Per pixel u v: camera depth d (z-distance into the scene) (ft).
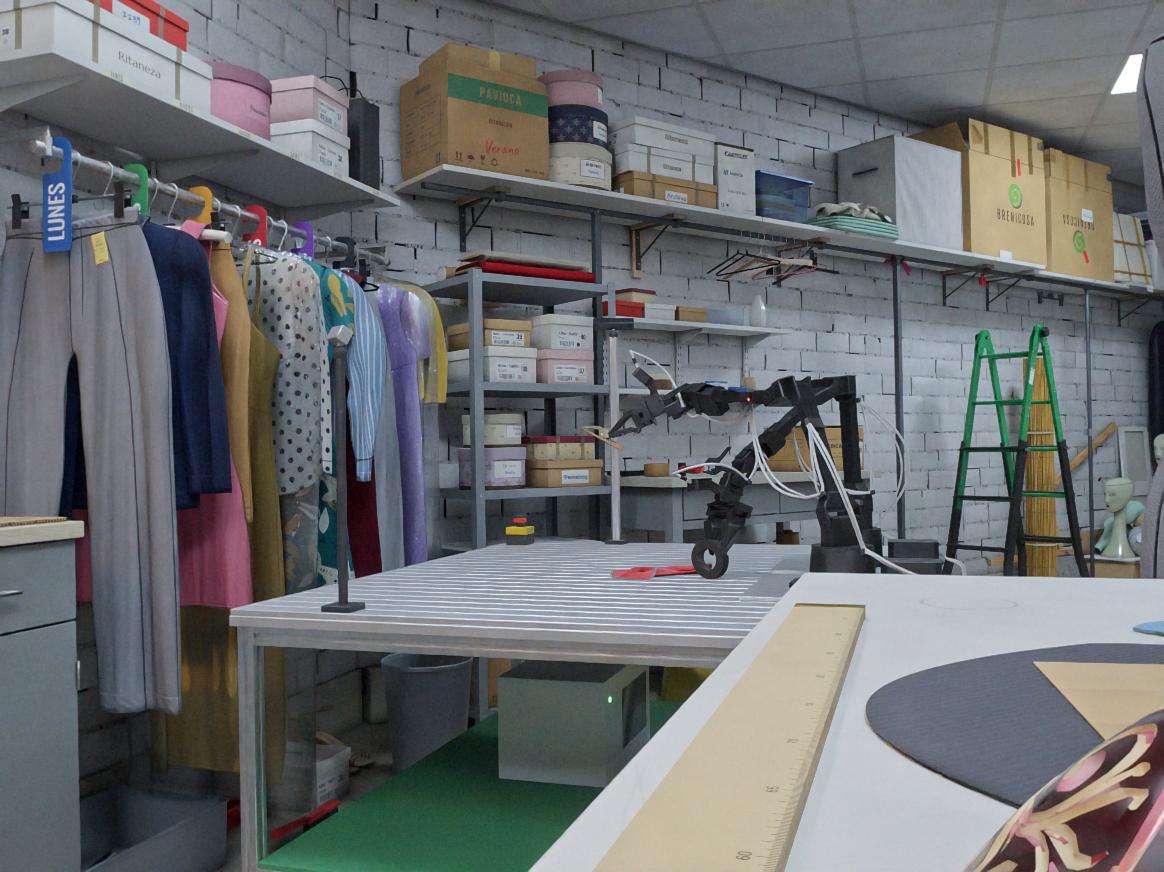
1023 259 19.272
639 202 13.827
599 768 7.831
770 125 17.107
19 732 5.962
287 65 11.469
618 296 14.756
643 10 14.235
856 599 2.289
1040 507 20.243
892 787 1.038
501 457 12.226
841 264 18.091
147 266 6.859
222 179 10.072
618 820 0.960
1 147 7.842
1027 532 20.478
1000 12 14.401
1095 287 21.350
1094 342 23.177
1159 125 3.429
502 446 12.321
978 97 18.017
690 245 16.007
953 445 19.946
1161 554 3.412
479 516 11.846
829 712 1.257
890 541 8.096
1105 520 23.317
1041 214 19.666
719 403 7.898
